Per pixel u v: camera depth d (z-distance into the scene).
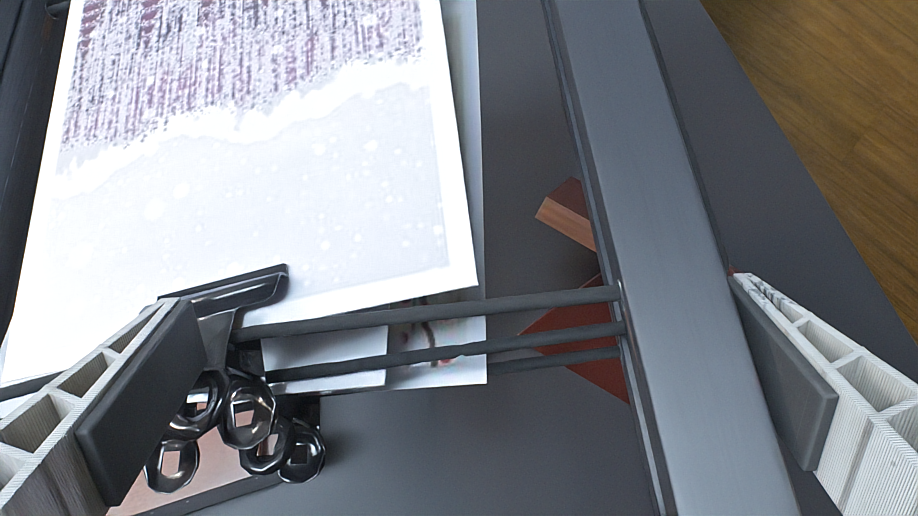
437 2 0.133
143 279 0.124
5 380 0.123
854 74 1.324
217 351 0.107
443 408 0.399
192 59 0.144
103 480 0.074
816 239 0.436
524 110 0.448
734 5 1.349
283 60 0.137
